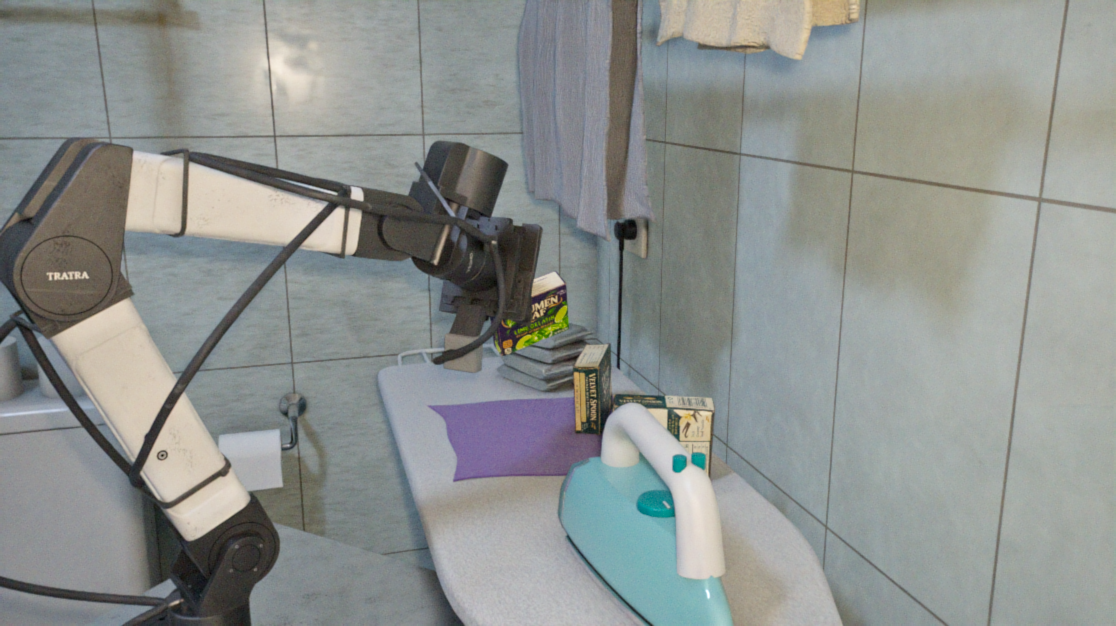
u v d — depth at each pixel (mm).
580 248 1768
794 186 1067
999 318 772
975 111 783
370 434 1736
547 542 891
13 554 1433
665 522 769
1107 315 671
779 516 945
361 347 1693
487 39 1629
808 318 1057
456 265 826
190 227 686
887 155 899
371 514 1774
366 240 767
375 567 954
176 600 759
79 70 1466
